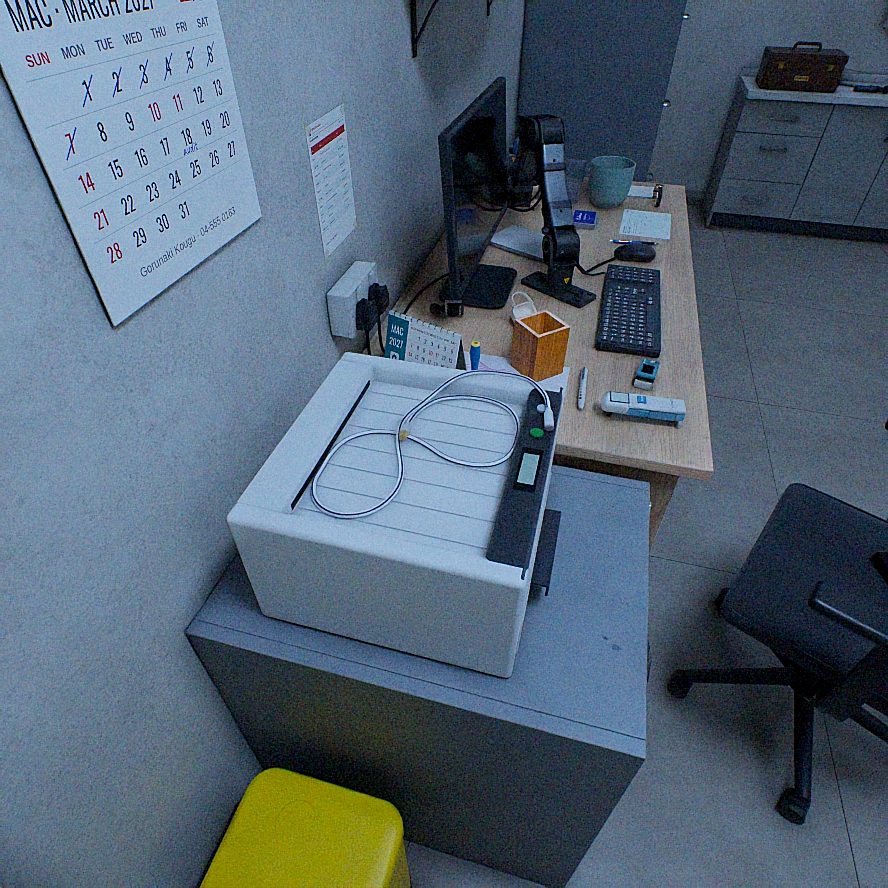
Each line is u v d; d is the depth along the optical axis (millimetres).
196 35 615
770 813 1262
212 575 847
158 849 839
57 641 588
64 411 546
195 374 725
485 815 974
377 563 651
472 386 882
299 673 787
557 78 2481
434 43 1369
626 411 1070
